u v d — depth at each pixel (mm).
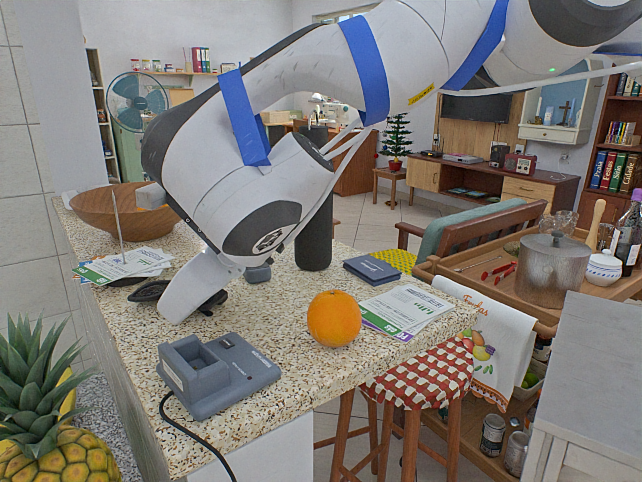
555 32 391
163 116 428
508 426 1407
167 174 432
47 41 1150
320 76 443
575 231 1574
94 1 4658
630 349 660
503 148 3572
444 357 1014
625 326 722
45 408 349
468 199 3822
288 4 5980
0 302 1263
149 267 731
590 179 3065
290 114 6155
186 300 521
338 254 856
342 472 1163
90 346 1364
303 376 503
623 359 636
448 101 4071
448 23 409
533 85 472
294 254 792
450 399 1090
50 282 1327
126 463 538
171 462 393
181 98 5284
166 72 5117
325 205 734
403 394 909
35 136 1195
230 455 434
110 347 785
